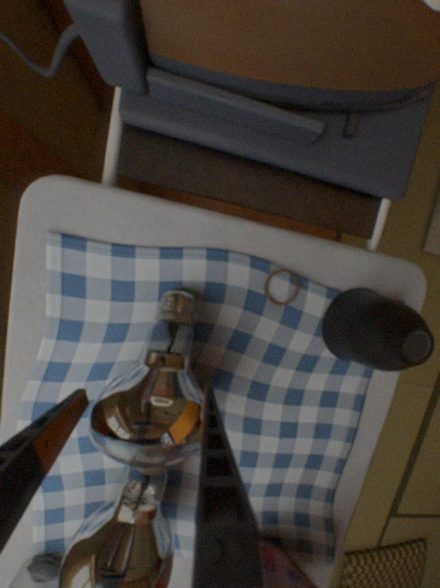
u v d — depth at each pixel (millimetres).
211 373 183
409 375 1176
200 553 56
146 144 177
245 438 196
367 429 212
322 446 208
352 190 203
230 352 183
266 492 208
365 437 213
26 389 167
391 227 1041
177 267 168
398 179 188
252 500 207
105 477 186
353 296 177
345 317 169
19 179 315
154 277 167
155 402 114
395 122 181
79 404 120
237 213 947
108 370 173
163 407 113
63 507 185
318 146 176
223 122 165
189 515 201
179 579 211
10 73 278
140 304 169
